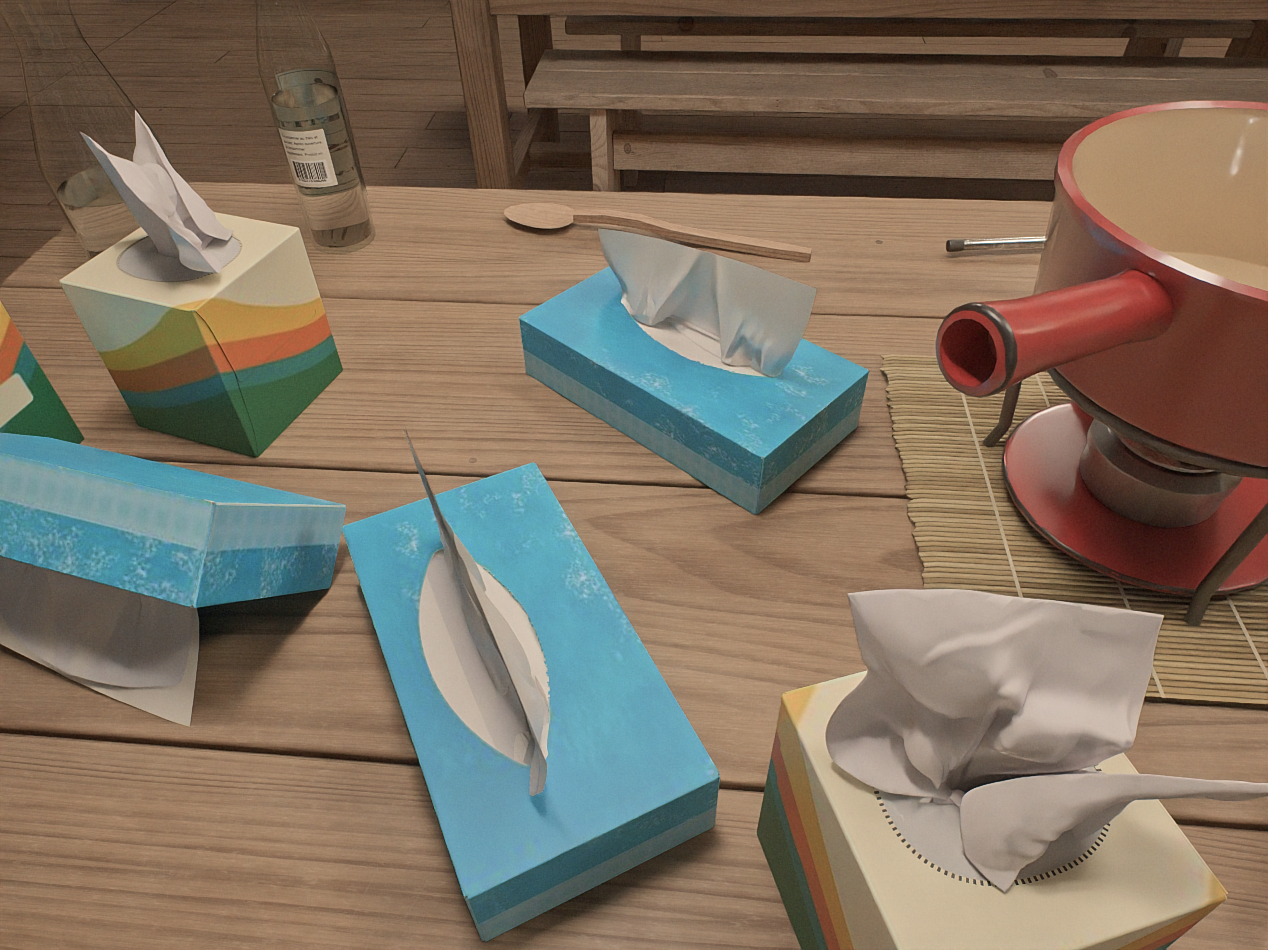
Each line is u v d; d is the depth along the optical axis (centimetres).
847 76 192.0
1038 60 196.5
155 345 57.3
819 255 80.6
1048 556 53.5
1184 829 41.9
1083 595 51.4
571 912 39.8
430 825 42.8
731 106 186.8
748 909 39.7
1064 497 55.1
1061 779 26.7
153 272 57.0
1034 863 28.8
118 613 48.7
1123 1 169.6
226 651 50.4
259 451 62.2
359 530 49.9
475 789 38.6
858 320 73.0
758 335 58.0
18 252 234.1
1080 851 29.0
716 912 39.6
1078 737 26.2
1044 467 57.1
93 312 57.3
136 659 47.9
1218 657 48.1
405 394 67.1
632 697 41.7
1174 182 52.0
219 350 56.4
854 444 62.0
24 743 46.5
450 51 339.5
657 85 190.6
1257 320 36.5
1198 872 28.4
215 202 90.7
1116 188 51.4
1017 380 34.9
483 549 48.6
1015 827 27.3
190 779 44.8
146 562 42.6
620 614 45.2
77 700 48.3
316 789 44.3
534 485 52.2
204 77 324.9
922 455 60.2
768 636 50.4
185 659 47.4
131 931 39.6
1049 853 29.0
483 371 69.0
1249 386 38.6
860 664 48.9
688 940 38.8
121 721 47.3
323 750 46.1
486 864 36.2
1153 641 26.5
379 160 270.5
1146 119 49.5
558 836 37.0
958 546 54.3
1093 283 37.9
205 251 57.5
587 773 39.0
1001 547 54.1
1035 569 52.8
